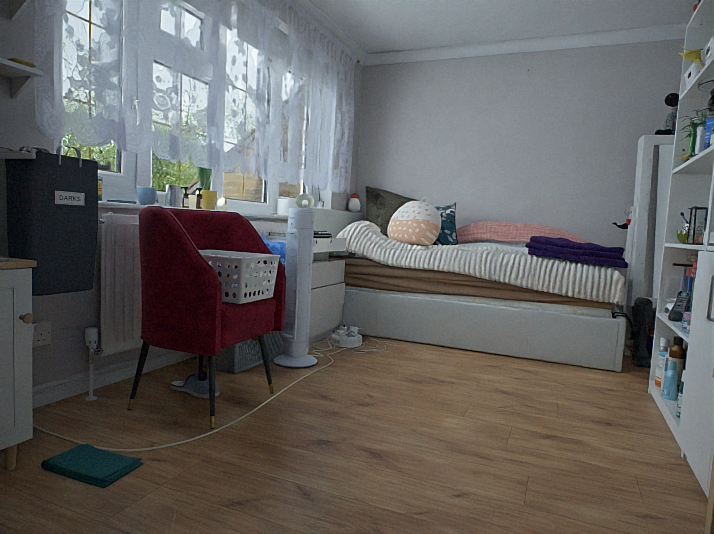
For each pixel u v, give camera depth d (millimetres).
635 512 1388
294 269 2598
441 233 3686
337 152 4111
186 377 2357
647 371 2899
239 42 2708
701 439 1485
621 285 2796
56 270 1551
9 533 1160
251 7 2788
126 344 2154
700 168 2171
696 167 2148
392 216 3812
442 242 3685
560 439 1862
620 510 1395
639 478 1588
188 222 2145
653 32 3521
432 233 3563
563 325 2933
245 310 1907
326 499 1373
